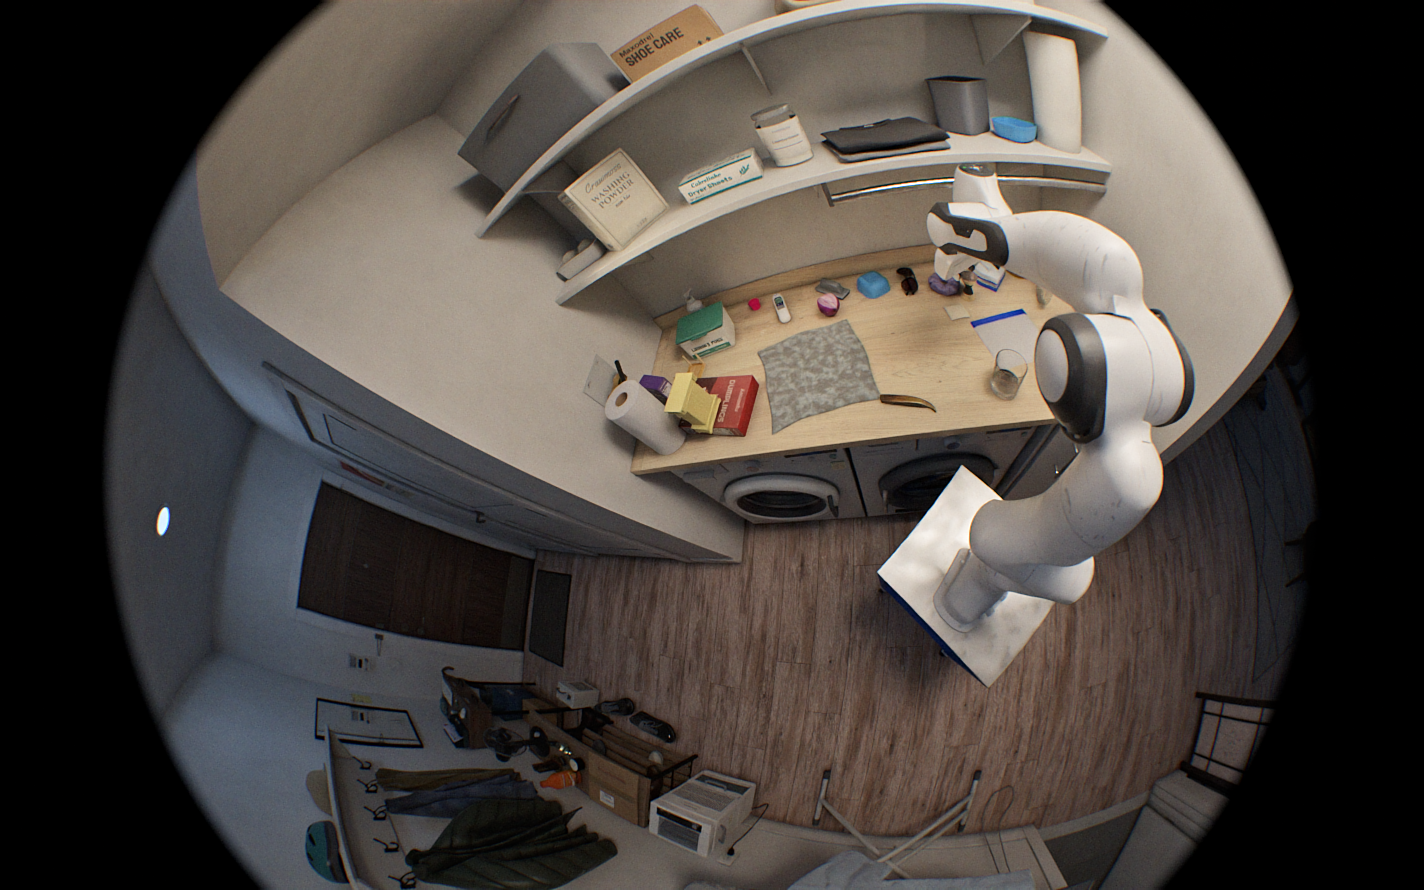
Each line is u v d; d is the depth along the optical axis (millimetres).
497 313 668
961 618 567
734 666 1551
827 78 351
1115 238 77
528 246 729
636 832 900
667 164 651
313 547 990
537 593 2524
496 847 473
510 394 716
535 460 777
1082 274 126
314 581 951
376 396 418
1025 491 890
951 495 722
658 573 1998
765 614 1589
